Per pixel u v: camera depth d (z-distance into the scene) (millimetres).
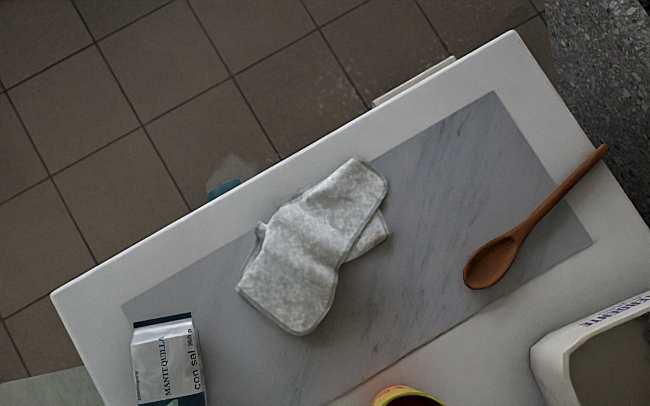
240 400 686
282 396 687
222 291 704
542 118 738
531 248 713
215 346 695
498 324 701
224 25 1656
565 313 703
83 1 1665
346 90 1629
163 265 710
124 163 1597
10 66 1636
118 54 1642
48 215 1576
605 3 754
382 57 1644
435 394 689
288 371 691
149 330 675
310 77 1635
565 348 591
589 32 810
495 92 743
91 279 707
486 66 748
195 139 1608
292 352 694
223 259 710
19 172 1593
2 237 1567
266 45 1648
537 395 689
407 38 1652
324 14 1662
